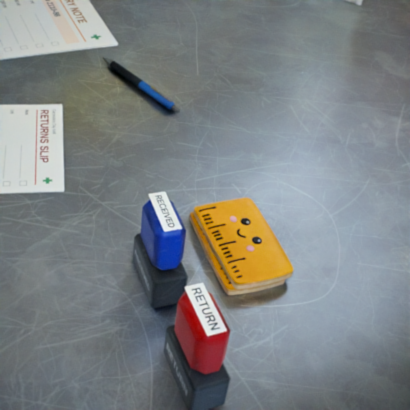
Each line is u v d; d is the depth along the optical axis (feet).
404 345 1.885
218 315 1.552
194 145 2.465
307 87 2.843
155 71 2.813
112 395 1.676
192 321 1.555
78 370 1.719
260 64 2.944
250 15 3.282
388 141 2.612
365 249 2.154
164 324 1.854
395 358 1.849
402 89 2.913
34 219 2.101
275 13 3.326
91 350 1.767
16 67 2.728
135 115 2.566
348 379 1.782
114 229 2.105
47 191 2.198
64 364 1.728
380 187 2.396
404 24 3.387
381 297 2.009
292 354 1.824
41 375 1.697
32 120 2.471
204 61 2.914
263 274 1.950
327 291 2.005
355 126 2.665
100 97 2.631
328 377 1.781
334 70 2.972
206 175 2.346
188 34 3.077
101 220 2.129
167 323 1.858
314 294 1.991
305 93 2.807
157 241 1.765
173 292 1.864
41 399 1.648
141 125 2.523
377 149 2.565
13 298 1.867
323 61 3.021
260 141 2.525
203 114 2.617
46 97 2.594
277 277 1.960
